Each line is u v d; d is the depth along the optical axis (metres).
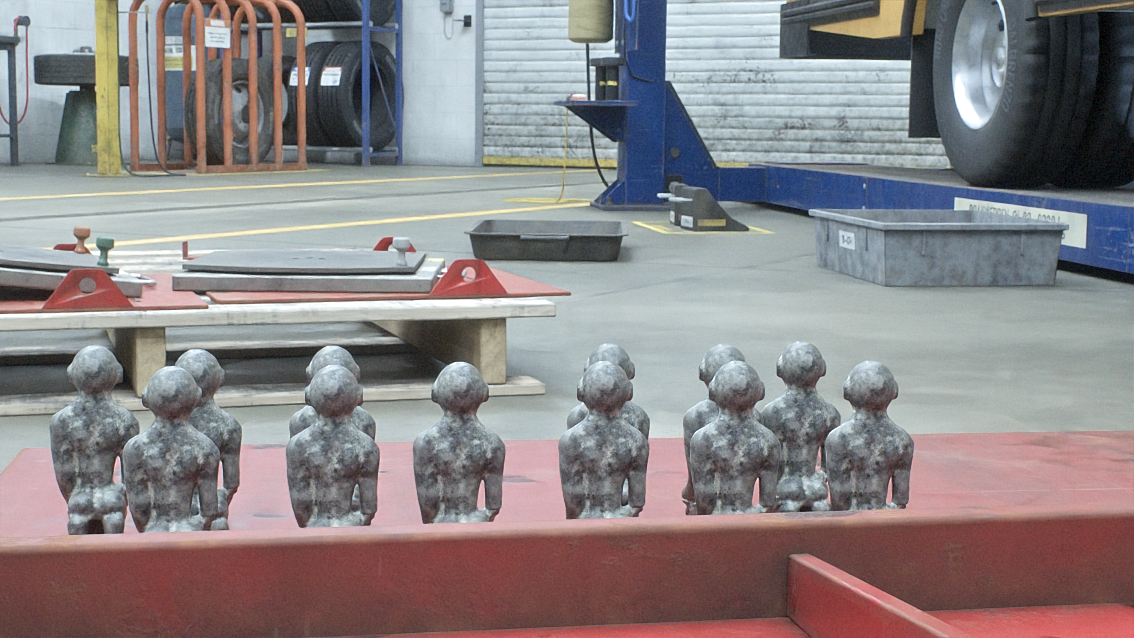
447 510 0.478
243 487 0.596
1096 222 4.258
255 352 2.738
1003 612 0.433
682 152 7.291
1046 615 0.431
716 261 4.673
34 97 12.919
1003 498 0.591
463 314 2.347
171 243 5.101
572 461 0.481
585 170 12.396
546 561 0.415
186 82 11.507
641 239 5.481
